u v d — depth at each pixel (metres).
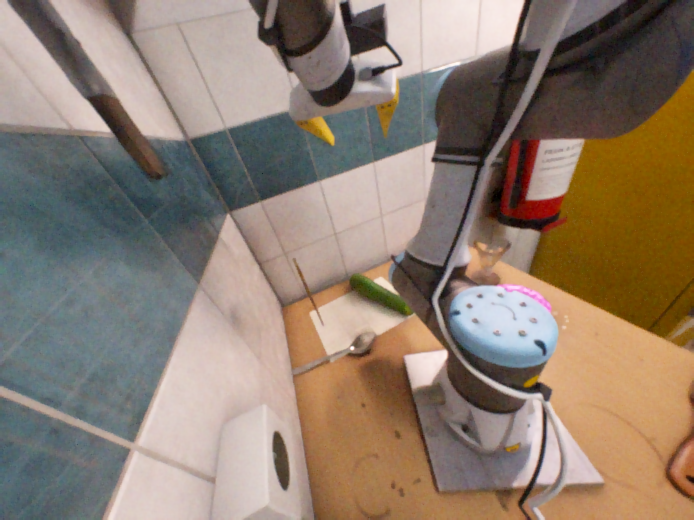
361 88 0.248
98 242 0.136
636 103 0.128
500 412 0.246
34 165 0.118
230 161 0.442
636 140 0.604
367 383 0.399
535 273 1.016
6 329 0.083
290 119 0.442
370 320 0.515
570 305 0.425
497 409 0.242
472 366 0.216
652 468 0.247
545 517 0.238
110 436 0.103
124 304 0.136
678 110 0.530
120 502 0.096
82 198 0.138
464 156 0.225
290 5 0.157
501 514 0.246
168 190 0.252
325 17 0.176
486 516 0.248
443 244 0.276
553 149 0.520
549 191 0.571
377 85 0.248
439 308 0.265
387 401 0.367
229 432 0.172
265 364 0.328
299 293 0.654
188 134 0.401
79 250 0.123
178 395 0.148
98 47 0.232
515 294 0.229
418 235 0.303
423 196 0.639
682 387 0.294
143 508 0.103
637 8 0.107
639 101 0.127
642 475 0.245
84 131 0.164
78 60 0.097
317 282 0.657
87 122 0.169
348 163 0.522
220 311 0.259
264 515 0.138
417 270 0.298
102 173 0.163
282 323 0.560
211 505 0.139
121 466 0.101
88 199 0.142
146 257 0.172
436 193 0.262
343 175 0.531
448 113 0.227
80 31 0.211
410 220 0.664
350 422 0.355
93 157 0.163
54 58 0.093
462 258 0.279
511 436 0.256
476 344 0.202
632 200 0.652
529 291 0.434
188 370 0.167
